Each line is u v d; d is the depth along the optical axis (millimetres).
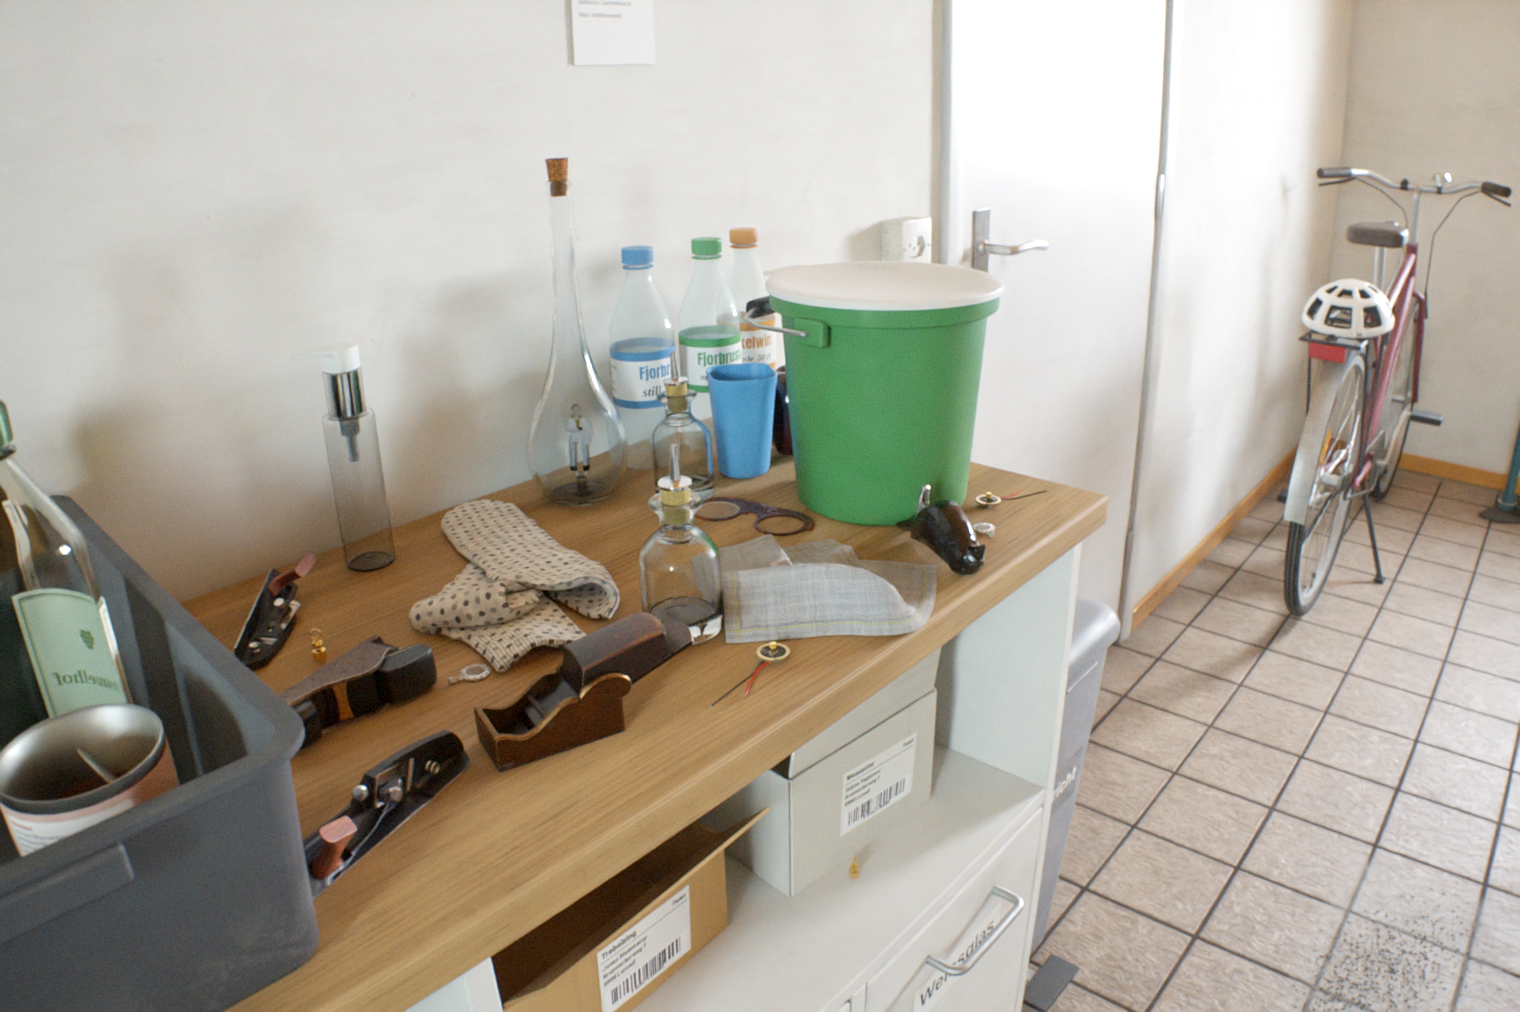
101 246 678
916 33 1354
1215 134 2322
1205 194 2337
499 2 882
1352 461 2642
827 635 719
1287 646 2407
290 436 826
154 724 421
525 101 928
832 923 884
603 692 597
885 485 874
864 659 687
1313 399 2171
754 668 680
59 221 651
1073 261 1857
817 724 650
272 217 773
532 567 788
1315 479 2367
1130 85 1908
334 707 617
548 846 515
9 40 599
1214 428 2743
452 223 900
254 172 754
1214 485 2856
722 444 995
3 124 609
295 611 736
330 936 449
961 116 1454
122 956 356
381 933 453
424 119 855
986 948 928
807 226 1269
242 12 715
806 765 886
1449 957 1449
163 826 359
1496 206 3093
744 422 979
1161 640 2469
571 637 703
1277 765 1970
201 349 753
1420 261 3313
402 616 752
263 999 410
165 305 724
